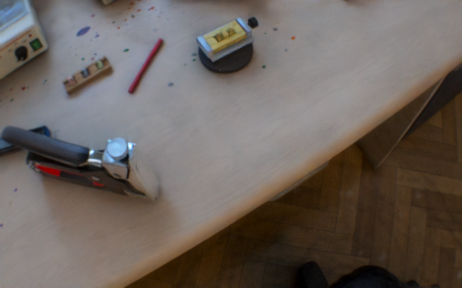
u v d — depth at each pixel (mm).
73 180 459
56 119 519
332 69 544
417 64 548
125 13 603
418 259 1195
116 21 596
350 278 638
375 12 595
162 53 562
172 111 519
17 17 519
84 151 389
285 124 507
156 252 440
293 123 507
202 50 551
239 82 536
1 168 487
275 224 1272
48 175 470
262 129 504
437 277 1160
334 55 555
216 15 593
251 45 554
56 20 607
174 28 583
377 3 605
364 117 510
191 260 1225
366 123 509
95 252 437
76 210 461
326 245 1235
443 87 997
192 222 454
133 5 611
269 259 1222
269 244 1243
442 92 1055
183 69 548
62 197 468
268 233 1260
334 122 507
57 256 434
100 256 435
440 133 1402
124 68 553
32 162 431
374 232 1246
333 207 1291
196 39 534
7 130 379
